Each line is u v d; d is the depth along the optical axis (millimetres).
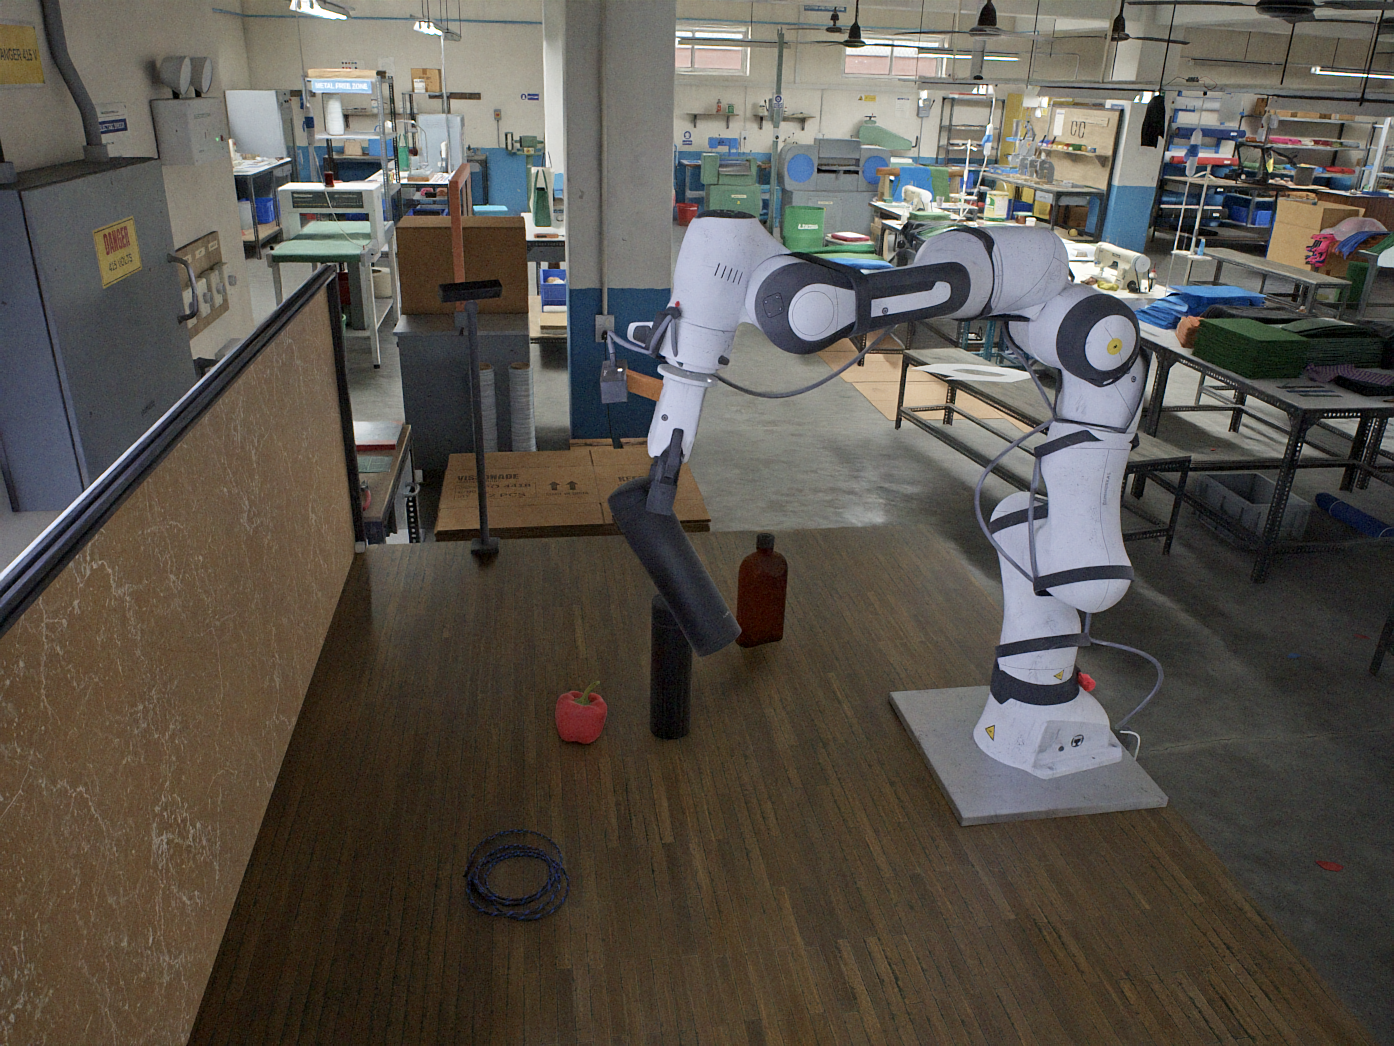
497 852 1353
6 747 735
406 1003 1126
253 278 9502
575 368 5087
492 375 4498
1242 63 12219
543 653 1822
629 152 4712
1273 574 4255
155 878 1005
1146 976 1189
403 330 4549
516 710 1657
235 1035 1078
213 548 1233
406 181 9717
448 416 4714
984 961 1206
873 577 2140
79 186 1661
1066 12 10788
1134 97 5845
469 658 1799
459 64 13136
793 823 1425
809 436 5721
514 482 4061
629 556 2198
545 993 1146
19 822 748
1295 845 2705
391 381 6482
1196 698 3363
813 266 1105
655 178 4777
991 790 1475
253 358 1367
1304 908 2491
